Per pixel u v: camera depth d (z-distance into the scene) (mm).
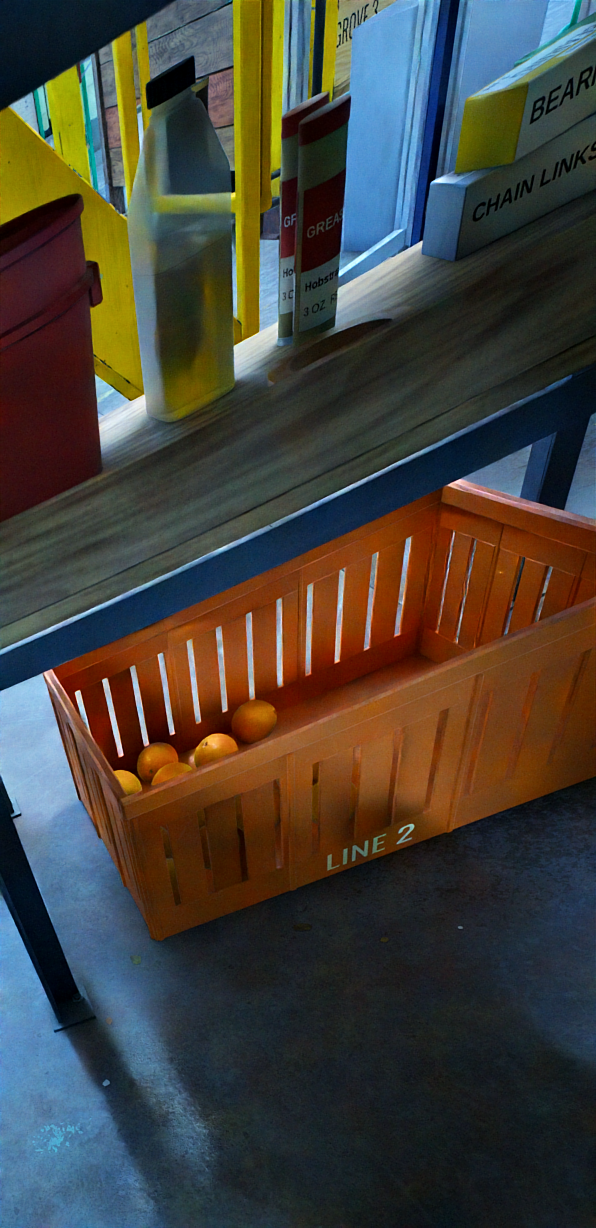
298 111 736
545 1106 718
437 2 2014
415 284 811
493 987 810
